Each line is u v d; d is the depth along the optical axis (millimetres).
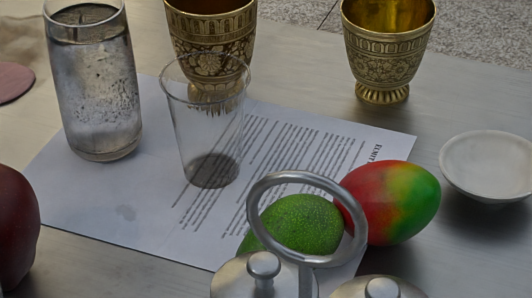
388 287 581
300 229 698
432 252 752
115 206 795
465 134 815
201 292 724
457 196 800
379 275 622
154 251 756
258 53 962
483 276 733
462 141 816
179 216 785
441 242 760
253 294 605
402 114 884
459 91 908
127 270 743
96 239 768
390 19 903
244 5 879
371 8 896
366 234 505
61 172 829
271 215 709
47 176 825
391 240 715
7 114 892
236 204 795
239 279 615
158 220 782
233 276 618
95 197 804
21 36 989
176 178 820
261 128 870
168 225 777
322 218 704
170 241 764
